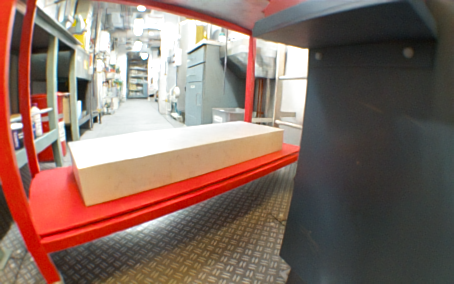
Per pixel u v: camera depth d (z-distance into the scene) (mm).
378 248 235
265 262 555
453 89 143
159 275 480
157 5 700
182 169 590
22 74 434
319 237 345
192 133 771
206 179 618
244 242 646
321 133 339
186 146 594
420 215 184
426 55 164
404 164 209
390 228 222
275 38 297
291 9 219
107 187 439
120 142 598
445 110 156
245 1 708
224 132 816
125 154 492
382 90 231
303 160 383
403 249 199
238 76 1670
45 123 1085
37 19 614
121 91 6337
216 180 617
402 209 209
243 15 871
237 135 773
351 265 275
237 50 1334
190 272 505
